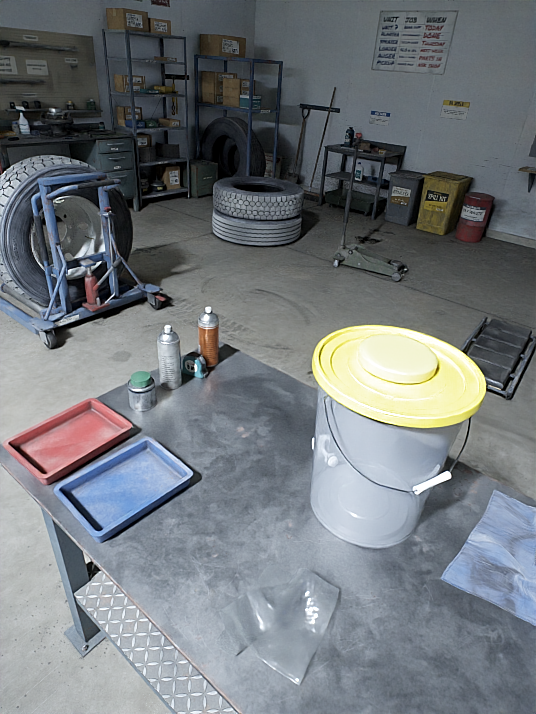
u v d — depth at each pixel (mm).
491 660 816
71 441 1200
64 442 1195
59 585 1770
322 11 6463
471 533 1035
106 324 3501
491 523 1068
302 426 1317
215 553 958
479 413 2866
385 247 5510
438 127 6078
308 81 6974
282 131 7576
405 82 6128
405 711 742
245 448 1226
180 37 5782
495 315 4095
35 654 1563
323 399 827
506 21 5227
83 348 3196
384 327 1021
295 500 1089
